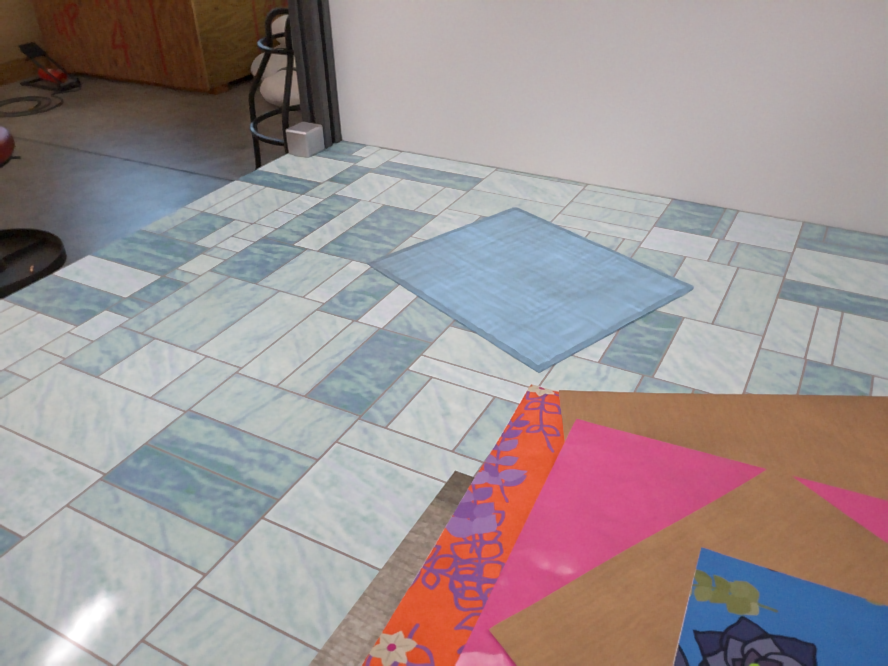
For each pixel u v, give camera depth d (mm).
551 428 432
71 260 2259
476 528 369
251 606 337
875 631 313
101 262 613
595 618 322
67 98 3662
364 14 753
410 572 350
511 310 538
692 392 458
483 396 459
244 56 3762
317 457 417
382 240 636
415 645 317
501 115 736
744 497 380
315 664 312
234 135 3168
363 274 588
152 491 398
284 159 798
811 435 422
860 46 568
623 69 659
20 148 3083
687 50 627
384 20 745
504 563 351
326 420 443
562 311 535
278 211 689
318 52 768
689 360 486
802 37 583
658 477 394
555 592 334
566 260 598
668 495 384
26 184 2761
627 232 640
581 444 416
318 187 733
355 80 796
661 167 685
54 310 552
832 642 309
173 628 329
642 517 371
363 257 611
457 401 455
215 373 484
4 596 344
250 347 507
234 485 400
